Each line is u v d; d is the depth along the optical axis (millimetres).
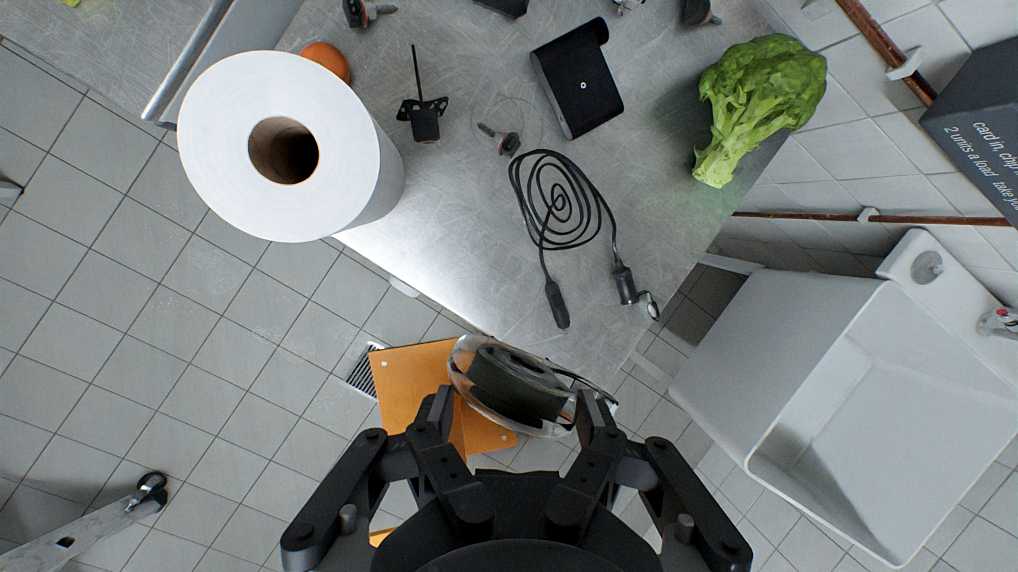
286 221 285
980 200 689
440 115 503
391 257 527
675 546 128
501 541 90
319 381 1506
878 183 791
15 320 1303
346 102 278
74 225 1281
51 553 1154
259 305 1418
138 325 1364
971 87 468
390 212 516
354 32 471
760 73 437
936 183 710
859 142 729
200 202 1327
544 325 583
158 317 1369
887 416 1150
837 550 1314
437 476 137
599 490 135
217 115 266
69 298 1315
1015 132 444
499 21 497
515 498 137
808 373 829
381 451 160
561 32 512
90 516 1276
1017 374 924
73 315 1326
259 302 1416
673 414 1816
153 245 1327
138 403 1411
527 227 546
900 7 508
